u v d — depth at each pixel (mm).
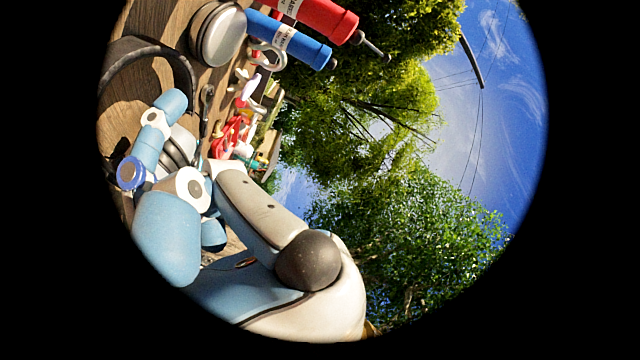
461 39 2719
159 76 88
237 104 384
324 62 237
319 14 147
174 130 100
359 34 170
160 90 97
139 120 72
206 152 314
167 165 81
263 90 527
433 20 1613
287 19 368
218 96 276
